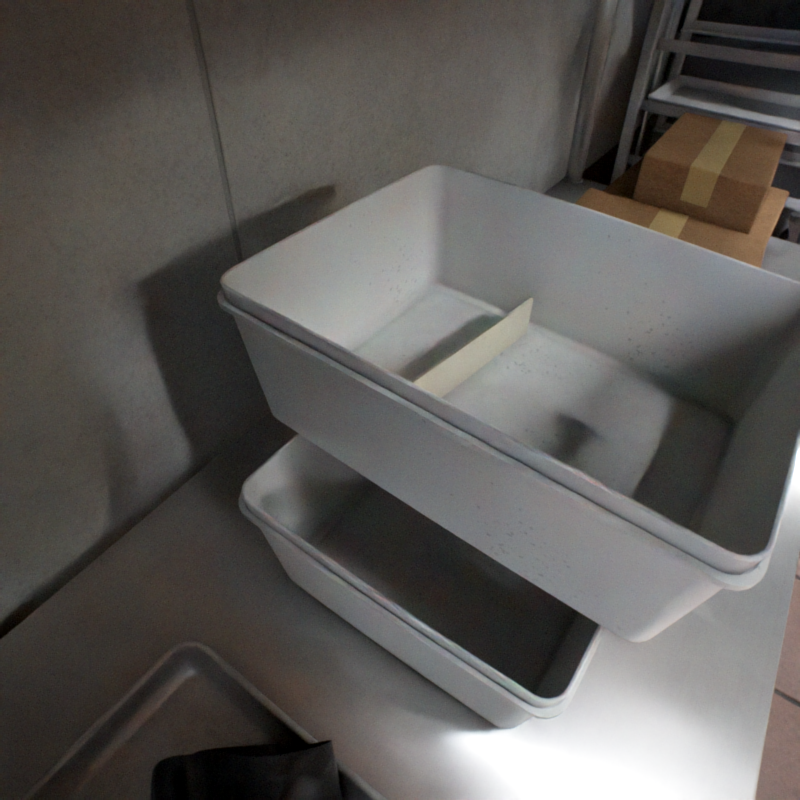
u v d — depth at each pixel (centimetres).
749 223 79.6
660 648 49.1
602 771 41.8
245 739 41.9
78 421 50.8
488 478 33.0
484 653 49.0
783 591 52.8
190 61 44.5
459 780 41.6
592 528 29.3
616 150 170.4
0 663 47.7
